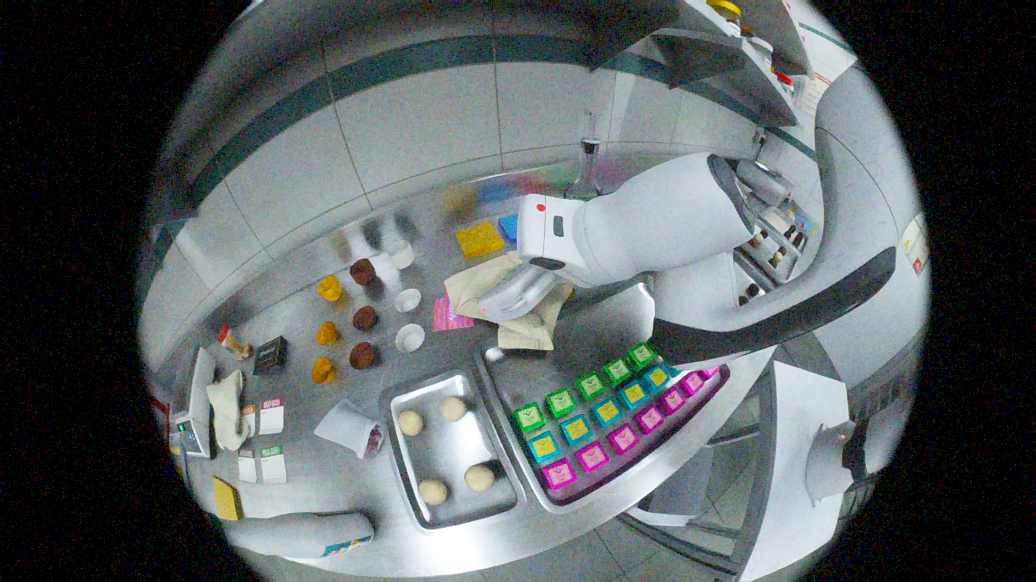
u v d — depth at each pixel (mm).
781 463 162
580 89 401
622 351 314
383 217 414
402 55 225
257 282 308
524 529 172
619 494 194
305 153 251
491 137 420
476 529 169
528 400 274
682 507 497
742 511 501
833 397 187
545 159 511
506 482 207
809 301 78
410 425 224
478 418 257
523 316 304
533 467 210
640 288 388
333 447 208
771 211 656
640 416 238
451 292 386
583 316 354
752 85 362
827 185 56
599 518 176
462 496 194
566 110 432
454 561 135
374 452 215
